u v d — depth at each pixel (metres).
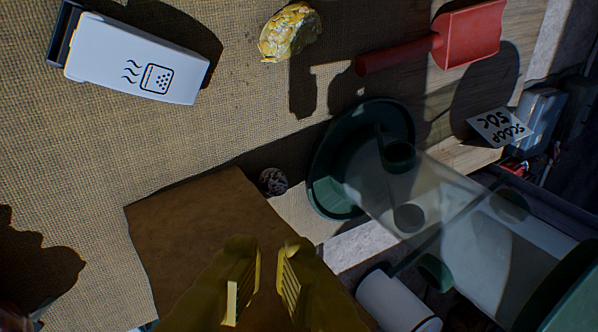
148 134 0.293
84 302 0.331
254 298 0.227
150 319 0.383
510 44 0.502
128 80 0.228
